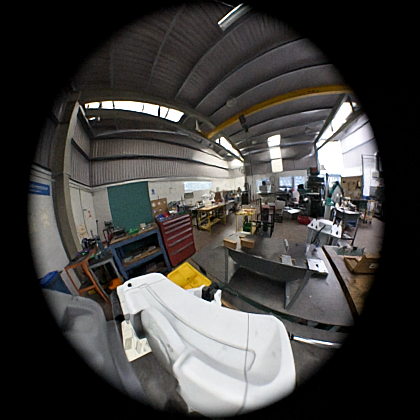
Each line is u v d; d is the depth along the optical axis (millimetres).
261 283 367
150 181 3511
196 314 53
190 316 50
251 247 703
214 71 1225
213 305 67
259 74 1079
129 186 1239
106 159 1909
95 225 1608
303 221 1983
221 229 3153
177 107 2132
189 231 1845
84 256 427
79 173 871
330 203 807
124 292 51
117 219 1079
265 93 1740
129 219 1262
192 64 923
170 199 4417
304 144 3360
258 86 1499
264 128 3850
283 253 504
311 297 138
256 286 362
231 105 2064
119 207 1108
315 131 1963
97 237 679
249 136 4965
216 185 7551
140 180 3161
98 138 1369
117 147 2184
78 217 793
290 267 187
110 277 817
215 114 3473
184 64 877
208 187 6762
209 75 1357
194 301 71
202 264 635
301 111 1534
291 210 2493
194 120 3738
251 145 5933
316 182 2357
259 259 280
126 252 1173
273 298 257
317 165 2904
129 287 59
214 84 1731
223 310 59
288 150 4558
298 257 395
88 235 1103
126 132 2331
